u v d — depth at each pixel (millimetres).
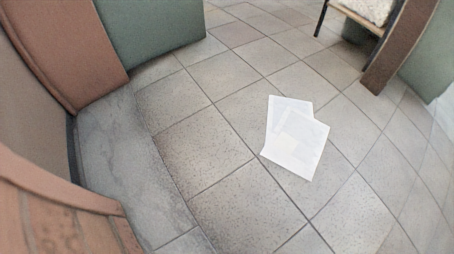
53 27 432
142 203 541
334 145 665
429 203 472
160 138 682
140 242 468
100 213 366
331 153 644
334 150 651
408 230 433
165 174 602
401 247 402
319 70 915
